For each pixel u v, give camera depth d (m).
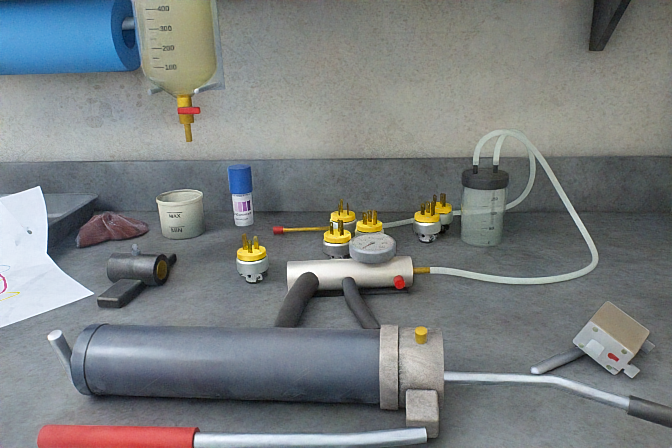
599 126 0.873
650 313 0.594
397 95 0.892
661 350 0.529
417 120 0.901
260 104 0.921
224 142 0.949
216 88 0.684
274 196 0.955
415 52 0.867
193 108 0.629
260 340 0.456
